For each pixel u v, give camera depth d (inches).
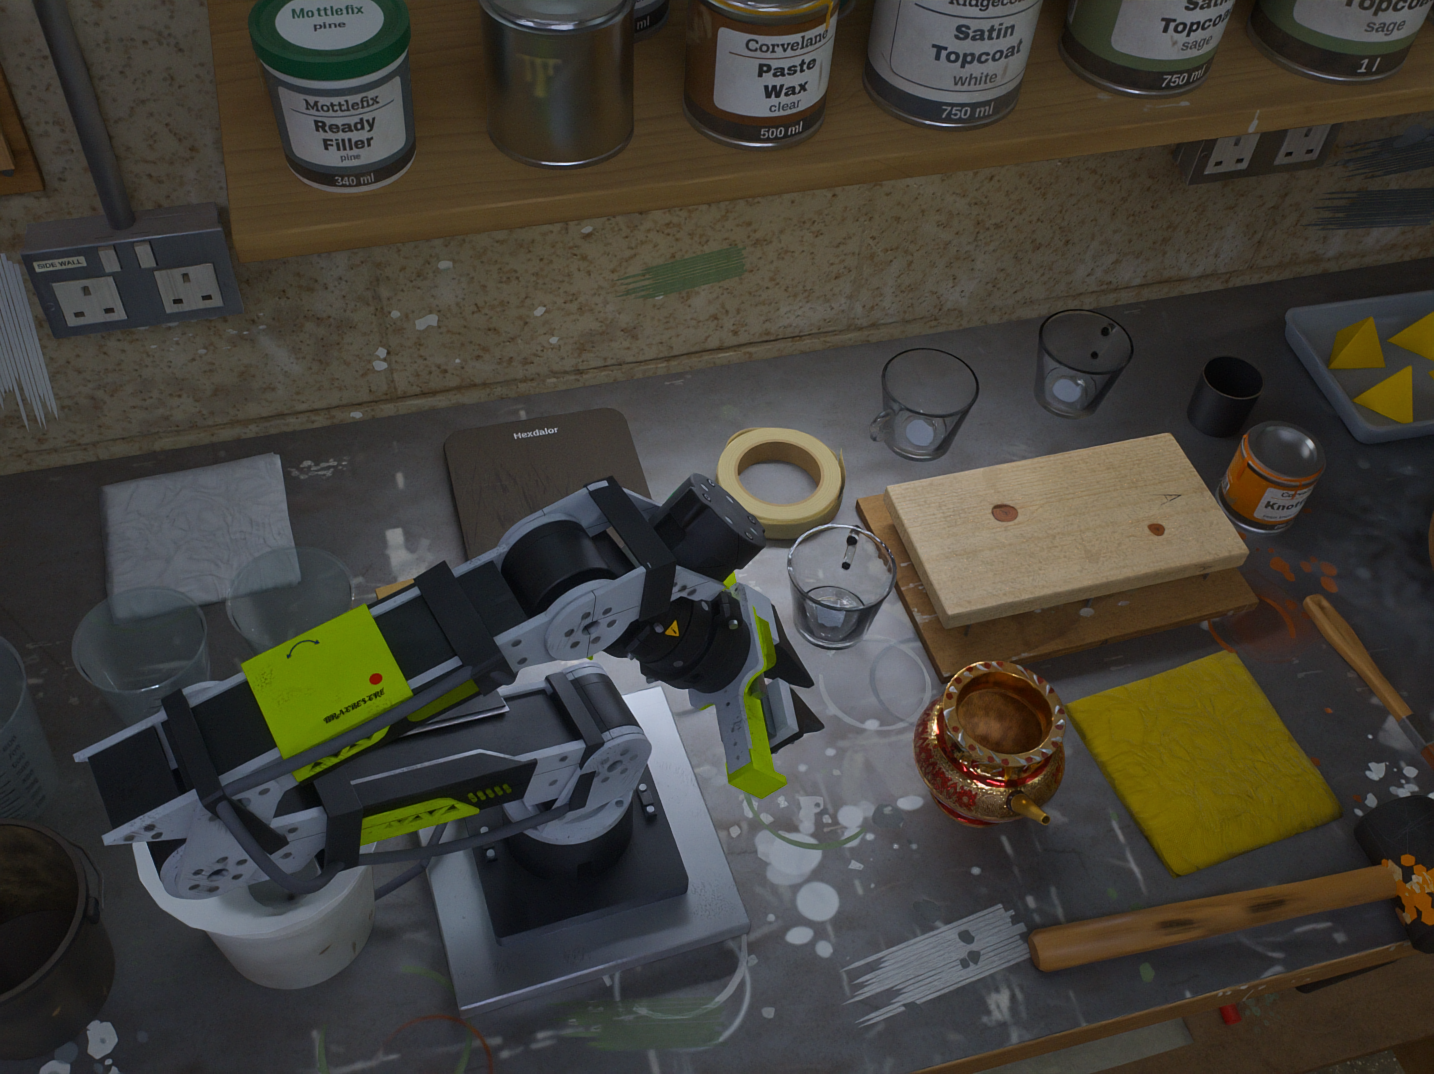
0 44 38.12
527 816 38.08
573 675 37.23
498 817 40.98
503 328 50.64
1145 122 36.45
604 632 31.86
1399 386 54.25
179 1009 38.35
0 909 39.02
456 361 51.18
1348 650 47.46
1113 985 40.20
